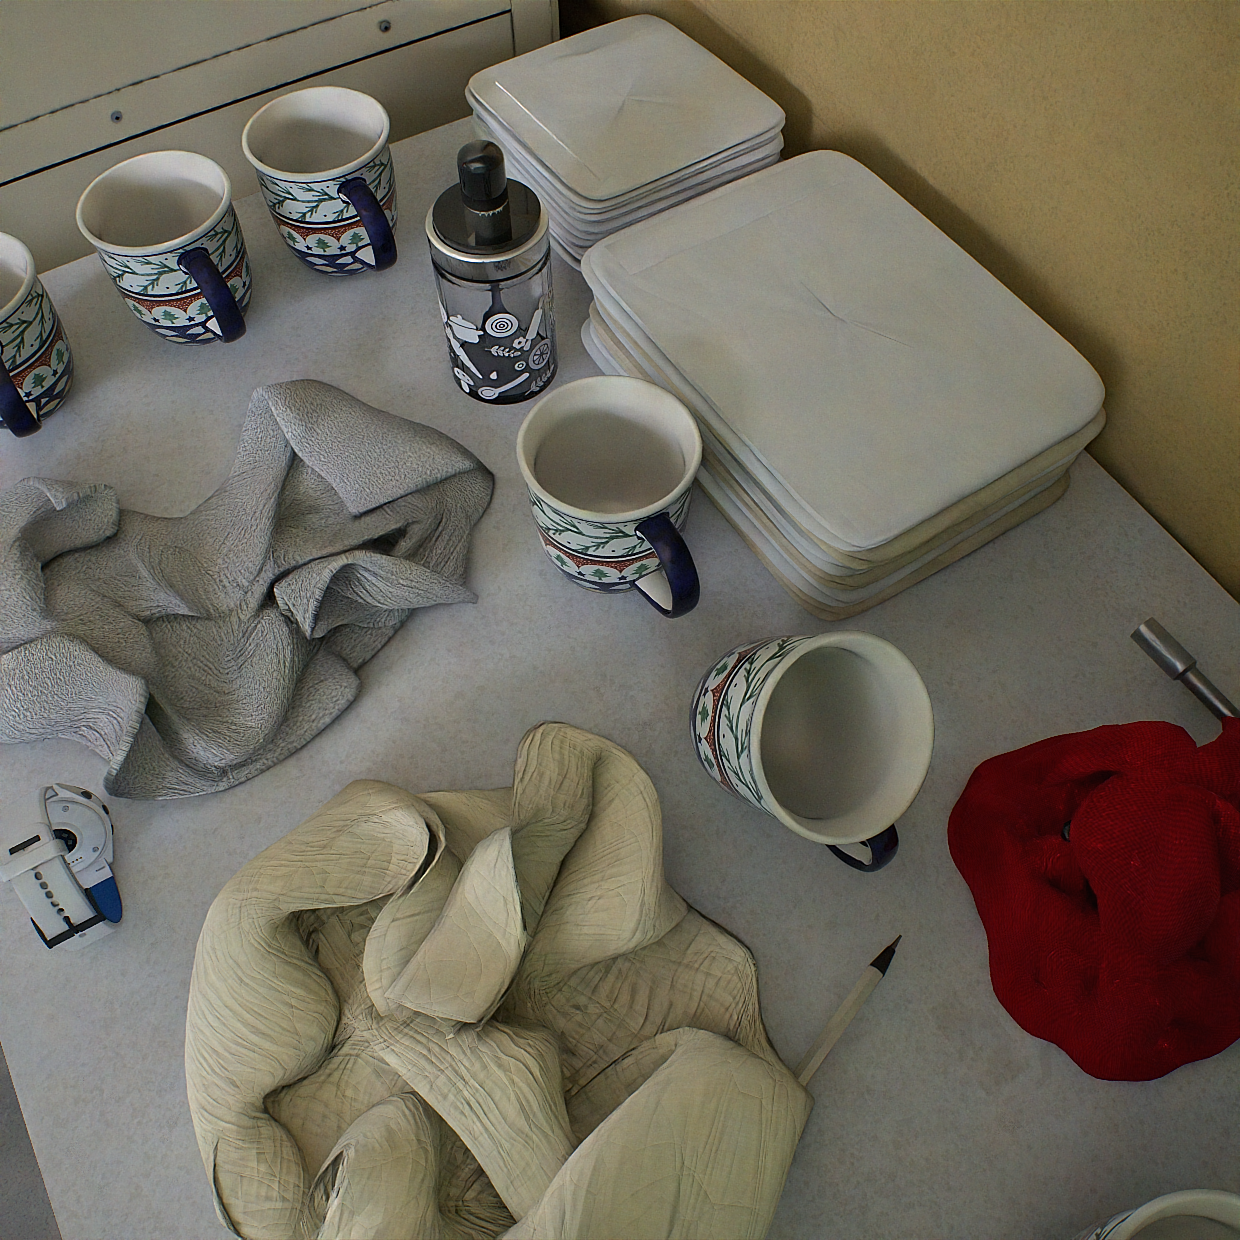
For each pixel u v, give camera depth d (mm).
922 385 579
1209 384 562
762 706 442
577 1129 446
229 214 637
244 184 848
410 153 792
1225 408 560
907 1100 468
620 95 726
